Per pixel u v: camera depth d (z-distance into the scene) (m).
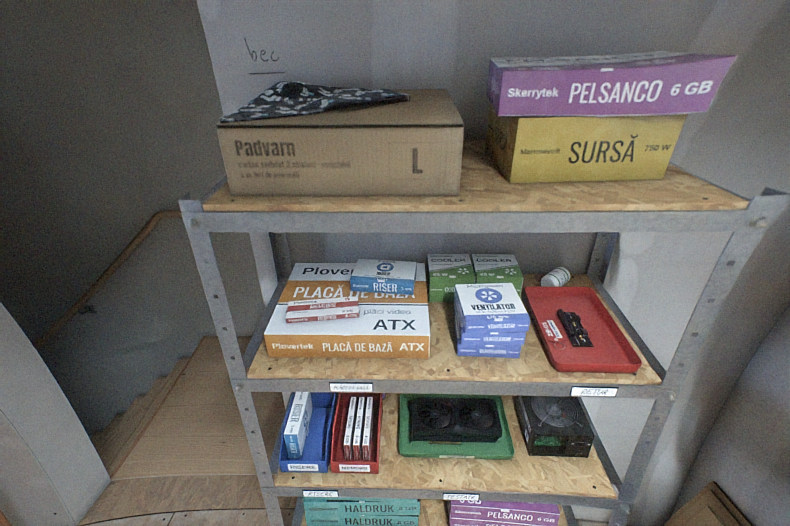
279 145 0.654
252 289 2.600
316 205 0.664
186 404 2.317
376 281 0.968
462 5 0.868
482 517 1.252
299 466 1.056
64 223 2.409
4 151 2.220
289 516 1.798
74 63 1.995
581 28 0.883
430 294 1.047
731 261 0.714
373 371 0.859
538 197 0.676
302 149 0.655
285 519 1.789
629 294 1.213
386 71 0.934
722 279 0.709
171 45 1.929
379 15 0.881
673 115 0.680
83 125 2.129
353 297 0.944
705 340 1.286
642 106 0.657
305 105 0.741
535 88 0.658
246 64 0.937
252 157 0.665
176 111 2.073
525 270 1.183
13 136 2.180
